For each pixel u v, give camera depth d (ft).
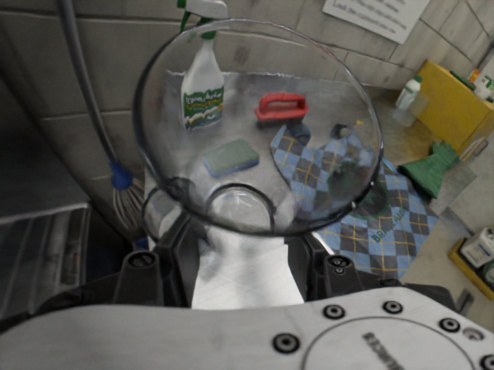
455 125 3.204
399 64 3.035
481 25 3.733
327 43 1.967
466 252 4.960
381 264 1.121
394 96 3.502
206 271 0.567
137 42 0.617
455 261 4.982
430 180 1.998
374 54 2.546
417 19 2.523
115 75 0.574
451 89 3.165
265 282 0.710
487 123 3.043
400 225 1.386
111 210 0.854
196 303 0.438
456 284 4.471
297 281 0.262
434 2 2.467
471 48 4.172
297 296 0.745
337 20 1.833
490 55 4.815
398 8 2.186
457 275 4.728
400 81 3.383
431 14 2.622
